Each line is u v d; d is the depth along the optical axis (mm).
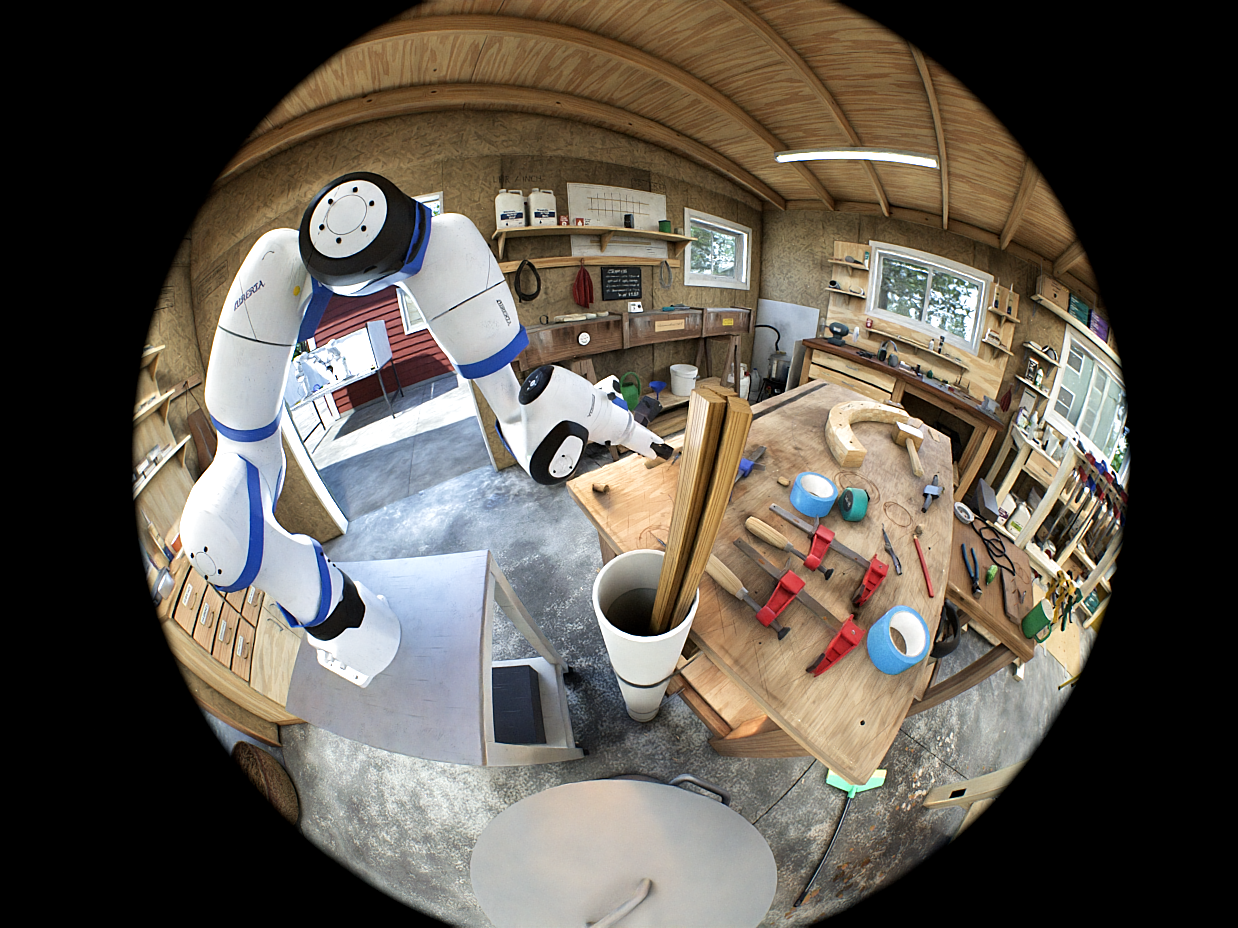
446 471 2185
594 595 275
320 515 1309
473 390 1777
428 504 1828
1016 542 504
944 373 1526
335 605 219
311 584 188
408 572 433
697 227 2243
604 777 597
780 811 387
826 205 1694
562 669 873
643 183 1641
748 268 2693
